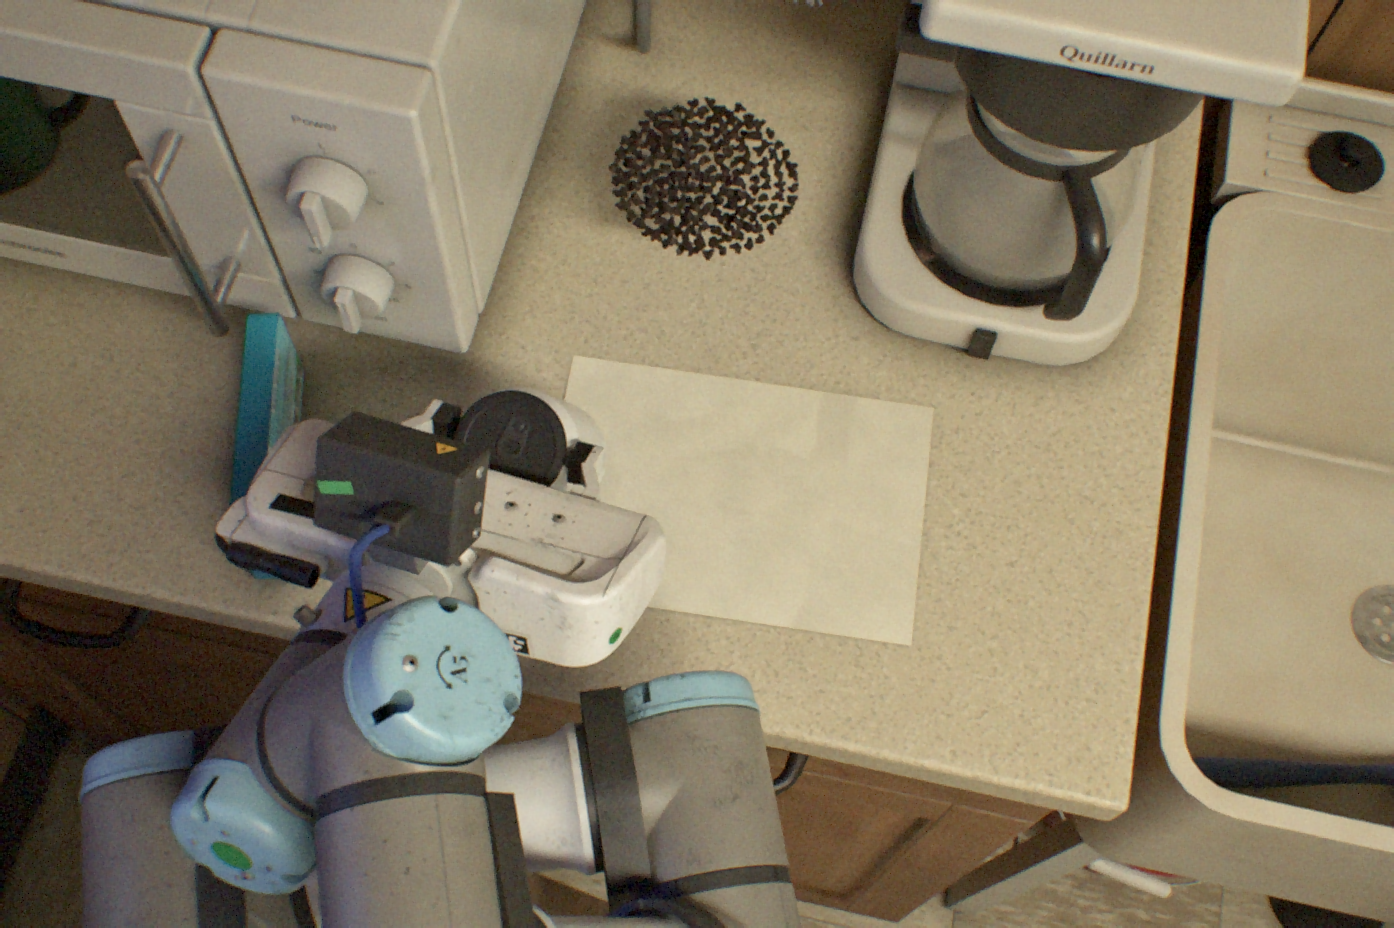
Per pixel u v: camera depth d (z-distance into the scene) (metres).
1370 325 1.248
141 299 0.987
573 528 0.711
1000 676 0.907
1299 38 0.717
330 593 0.664
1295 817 0.954
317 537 0.699
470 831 0.530
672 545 0.931
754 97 1.077
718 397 0.975
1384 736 1.319
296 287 0.927
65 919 1.692
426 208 0.809
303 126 0.762
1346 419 1.374
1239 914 1.753
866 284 0.980
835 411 0.975
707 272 1.015
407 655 0.525
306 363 0.973
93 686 1.378
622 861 0.689
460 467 0.627
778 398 0.977
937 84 1.019
